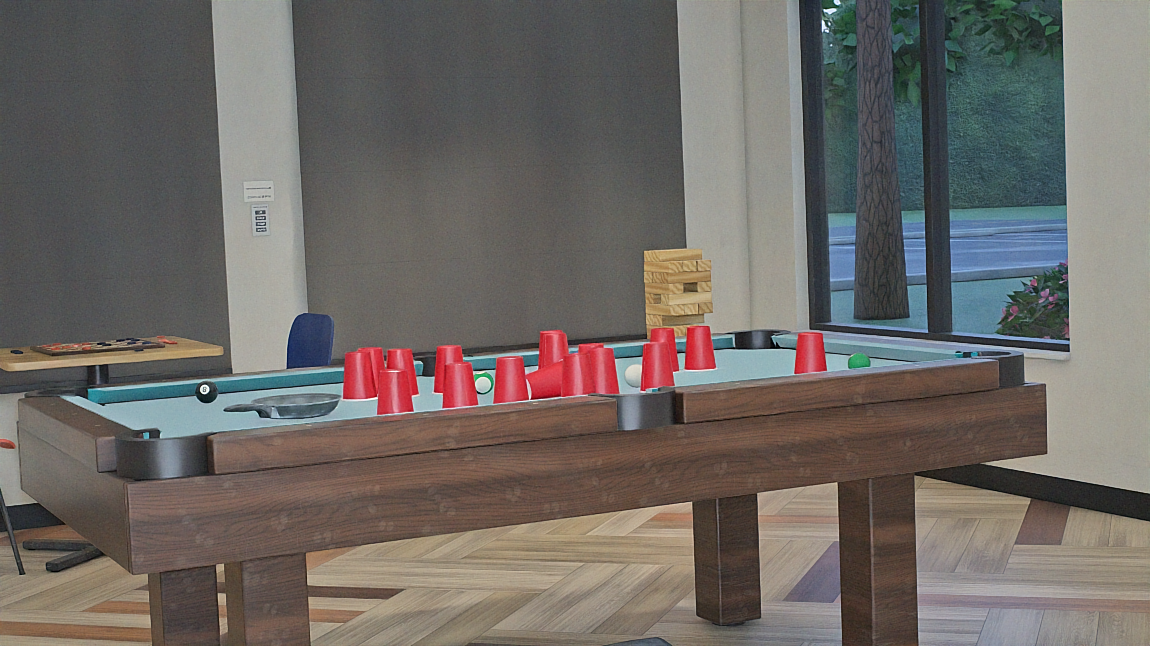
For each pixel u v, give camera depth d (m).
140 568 3.299
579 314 8.028
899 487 4.315
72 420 3.719
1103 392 6.402
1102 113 6.308
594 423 3.695
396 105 7.587
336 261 7.497
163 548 3.316
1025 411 4.245
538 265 7.924
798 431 3.951
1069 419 6.571
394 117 7.586
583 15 7.973
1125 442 6.320
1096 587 5.275
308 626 3.648
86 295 7.030
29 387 6.935
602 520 6.700
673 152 8.214
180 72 7.163
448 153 7.706
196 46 7.187
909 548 4.338
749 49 8.345
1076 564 5.598
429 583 5.720
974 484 7.086
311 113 7.418
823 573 5.626
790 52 8.061
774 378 3.975
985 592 5.273
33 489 4.215
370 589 5.666
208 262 7.248
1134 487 6.295
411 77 7.614
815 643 4.770
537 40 7.875
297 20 7.373
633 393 4.147
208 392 4.274
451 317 7.745
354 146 7.511
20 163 6.894
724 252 8.420
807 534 6.267
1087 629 4.792
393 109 7.582
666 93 8.182
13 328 6.908
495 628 5.085
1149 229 6.144
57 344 6.492
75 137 6.985
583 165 8.004
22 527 7.007
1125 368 6.295
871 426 4.041
